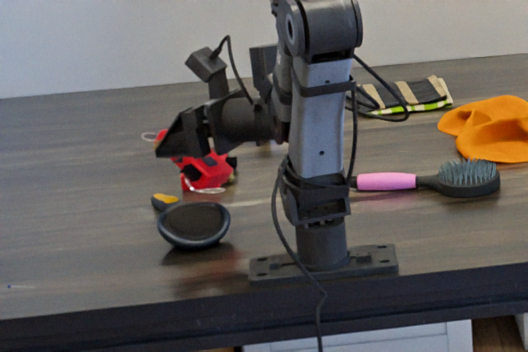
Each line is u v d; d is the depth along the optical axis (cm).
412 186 196.7
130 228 187.5
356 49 262.5
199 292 166.1
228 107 181.7
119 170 211.2
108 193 201.4
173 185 203.5
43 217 193.0
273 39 259.1
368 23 261.4
